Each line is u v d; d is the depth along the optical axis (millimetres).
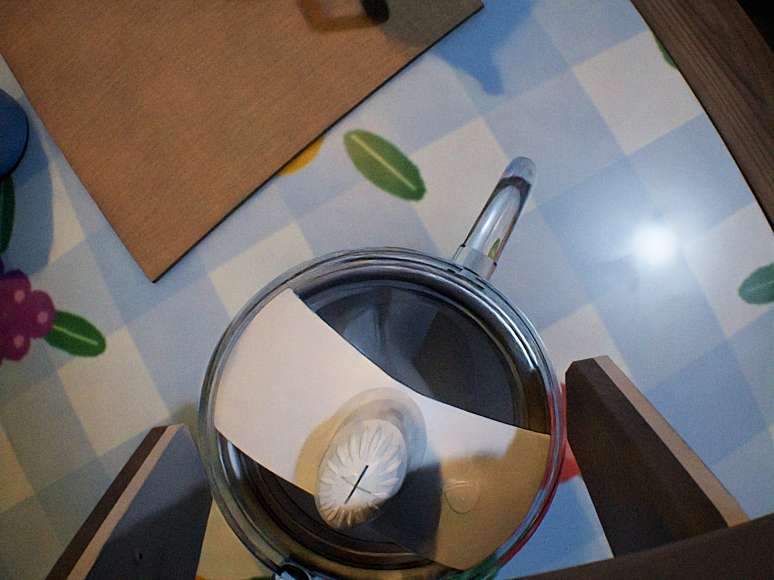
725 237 247
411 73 260
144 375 264
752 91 539
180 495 103
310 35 260
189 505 106
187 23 265
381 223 258
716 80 542
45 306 269
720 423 244
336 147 261
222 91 262
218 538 258
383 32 257
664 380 247
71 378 266
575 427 105
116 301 266
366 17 258
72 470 265
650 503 69
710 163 249
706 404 245
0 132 245
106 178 264
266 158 259
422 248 257
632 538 77
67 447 265
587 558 246
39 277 270
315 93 258
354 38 258
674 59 547
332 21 259
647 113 252
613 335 249
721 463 243
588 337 250
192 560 102
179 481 104
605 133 253
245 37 262
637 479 73
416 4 257
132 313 265
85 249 268
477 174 256
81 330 267
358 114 261
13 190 273
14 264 271
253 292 261
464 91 258
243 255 262
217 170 260
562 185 253
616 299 250
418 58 260
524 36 257
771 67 538
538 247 253
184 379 262
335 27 259
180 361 263
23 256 271
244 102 261
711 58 543
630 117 252
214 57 263
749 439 243
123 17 268
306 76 259
